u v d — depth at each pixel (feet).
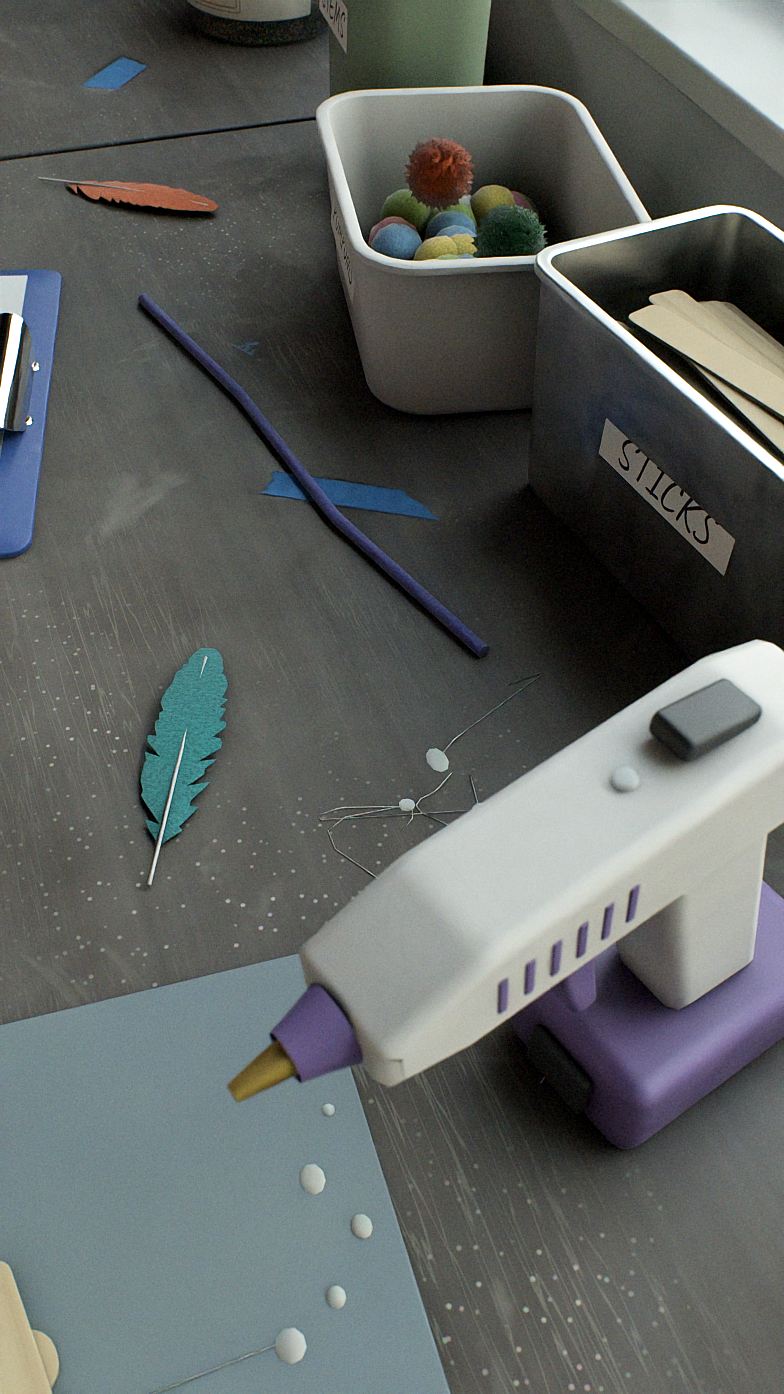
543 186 2.338
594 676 1.711
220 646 1.724
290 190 2.568
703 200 2.432
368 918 0.916
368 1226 1.215
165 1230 1.208
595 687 1.698
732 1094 1.325
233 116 2.778
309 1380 1.127
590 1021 1.242
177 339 2.187
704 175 2.410
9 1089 1.295
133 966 1.400
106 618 1.752
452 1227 1.226
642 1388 1.138
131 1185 1.235
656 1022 1.243
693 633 1.689
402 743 1.623
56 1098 1.290
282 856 1.502
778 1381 1.146
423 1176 1.257
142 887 1.467
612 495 1.746
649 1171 1.268
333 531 1.887
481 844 0.930
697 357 1.680
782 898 1.355
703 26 2.380
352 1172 1.251
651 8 2.430
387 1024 0.878
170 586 1.798
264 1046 1.335
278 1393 1.120
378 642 1.739
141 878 1.475
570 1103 1.270
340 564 1.840
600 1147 1.283
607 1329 1.170
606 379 1.661
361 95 2.218
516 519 1.920
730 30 2.372
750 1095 1.325
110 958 1.405
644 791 0.949
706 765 0.959
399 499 1.940
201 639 1.732
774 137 2.122
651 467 1.640
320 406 2.091
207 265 2.368
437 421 2.075
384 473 1.981
